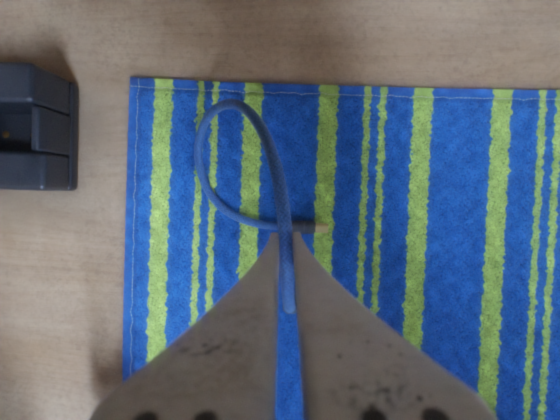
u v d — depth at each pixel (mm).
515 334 281
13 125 287
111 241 299
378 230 283
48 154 262
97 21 294
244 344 81
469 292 281
